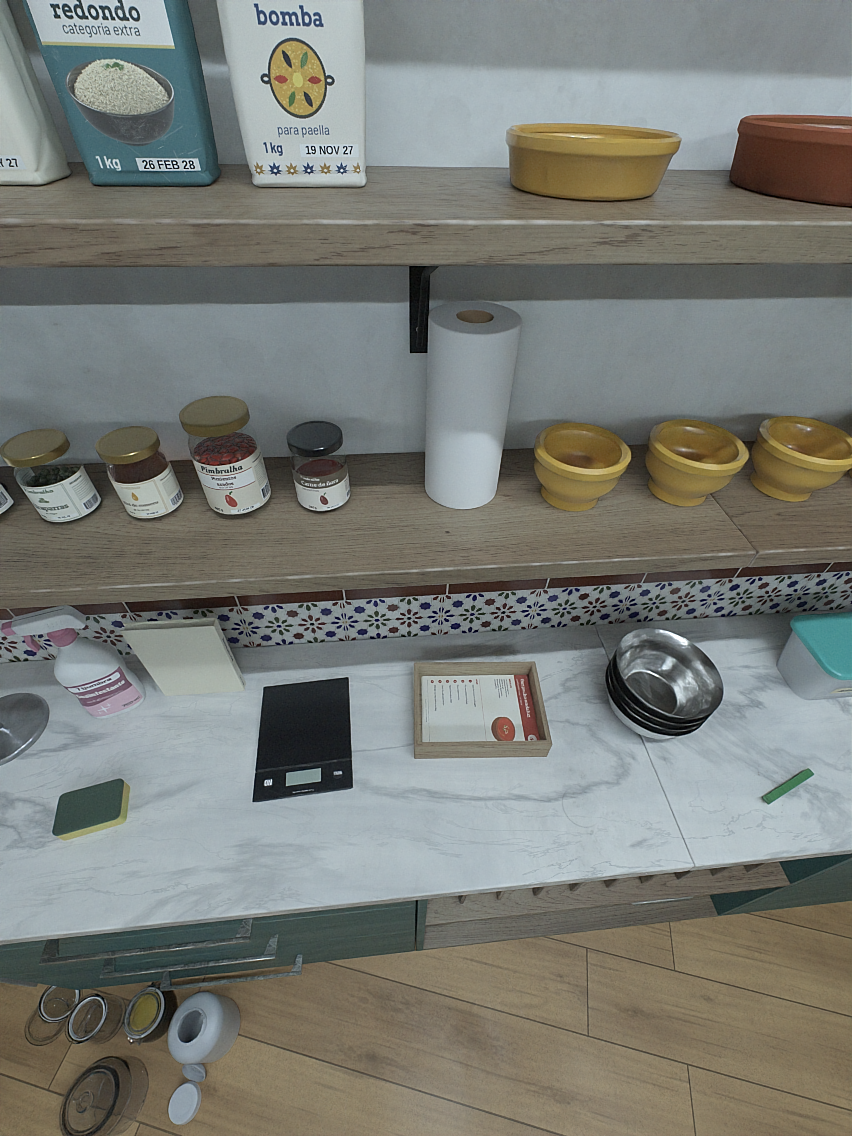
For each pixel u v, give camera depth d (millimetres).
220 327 596
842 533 631
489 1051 1256
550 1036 1277
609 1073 1232
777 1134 1167
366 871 753
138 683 926
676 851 781
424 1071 1228
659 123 498
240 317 590
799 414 763
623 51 459
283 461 719
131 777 845
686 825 808
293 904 722
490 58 454
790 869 1106
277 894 730
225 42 339
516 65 459
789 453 622
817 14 453
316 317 598
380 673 999
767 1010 1321
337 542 600
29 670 988
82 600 553
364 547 595
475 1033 1279
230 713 931
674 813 821
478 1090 1207
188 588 555
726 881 1109
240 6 325
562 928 1343
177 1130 1153
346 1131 1157
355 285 577
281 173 390
